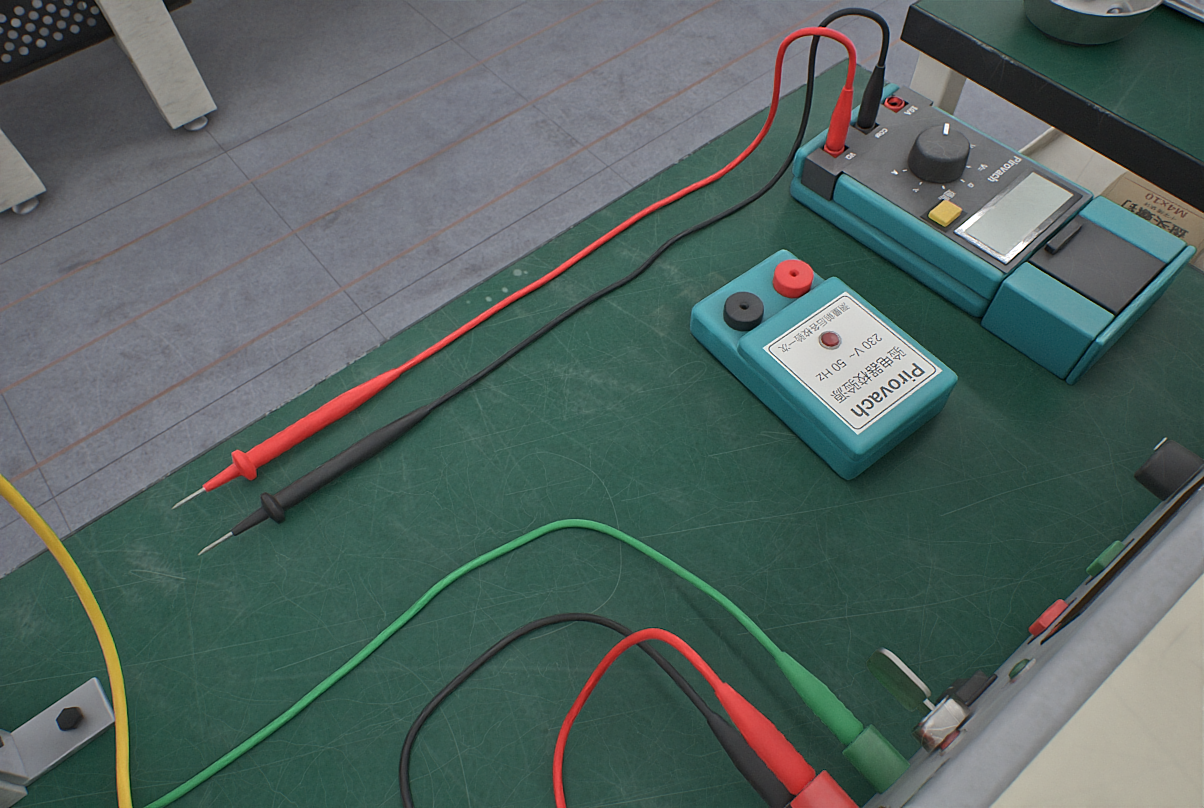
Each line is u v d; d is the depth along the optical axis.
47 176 1.744
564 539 0.395
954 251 0.434
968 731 0.228
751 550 0.388
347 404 0.431
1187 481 0.348
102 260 1.609
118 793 0.337
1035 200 0.446
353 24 1.983
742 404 0.431
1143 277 0.418
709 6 1.961
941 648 0.361
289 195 1.683
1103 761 0.197
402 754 0.344
